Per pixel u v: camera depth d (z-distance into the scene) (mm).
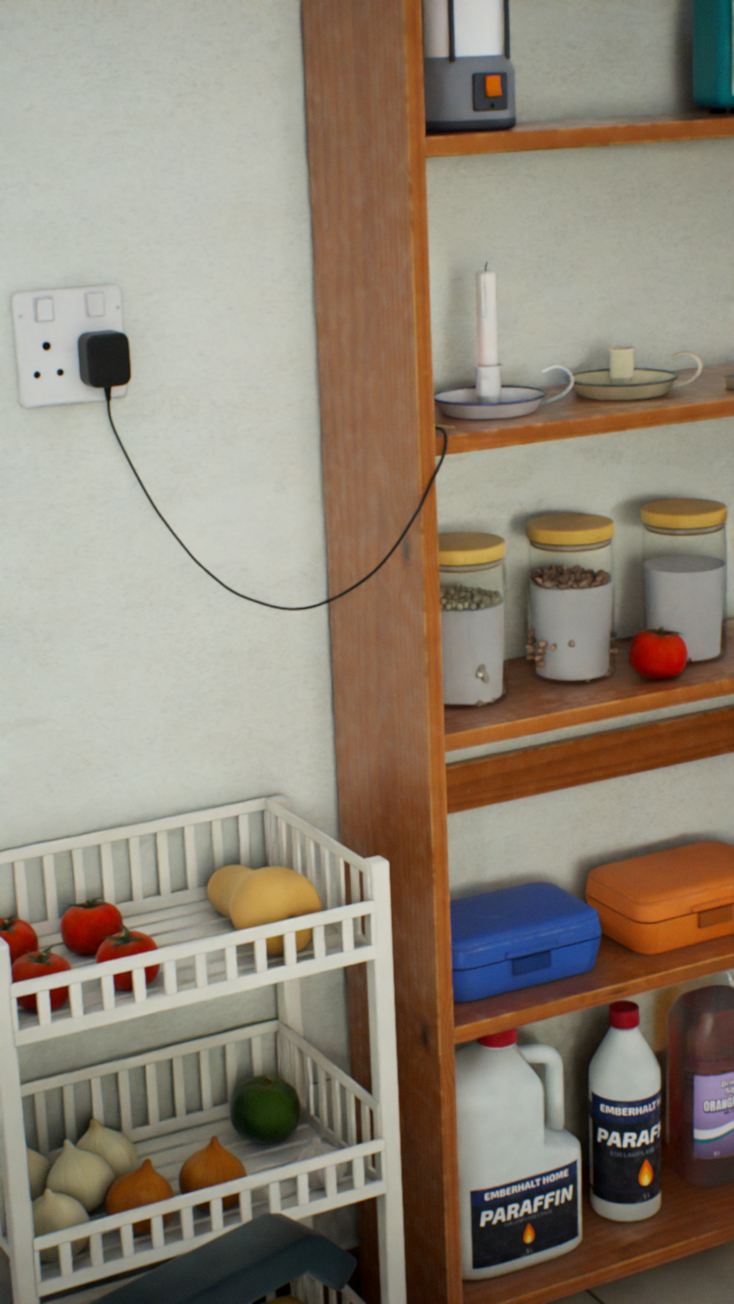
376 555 2367
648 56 2547
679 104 2581
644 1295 2735
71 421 2318
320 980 2619
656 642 2486
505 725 2374
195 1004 2546
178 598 2421
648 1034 2875
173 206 2318
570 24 2490
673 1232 2685
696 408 2398
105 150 2270
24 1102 2471
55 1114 2492
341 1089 2668
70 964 2320
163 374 2355
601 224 2568
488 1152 2553
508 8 2245
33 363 2275
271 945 2286
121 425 2345
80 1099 2503
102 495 2353
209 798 2495
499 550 2398
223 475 2414
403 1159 2553
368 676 2432
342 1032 2650
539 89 2490
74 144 2253
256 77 2329
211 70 2304
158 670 2429
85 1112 2510
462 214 2480
